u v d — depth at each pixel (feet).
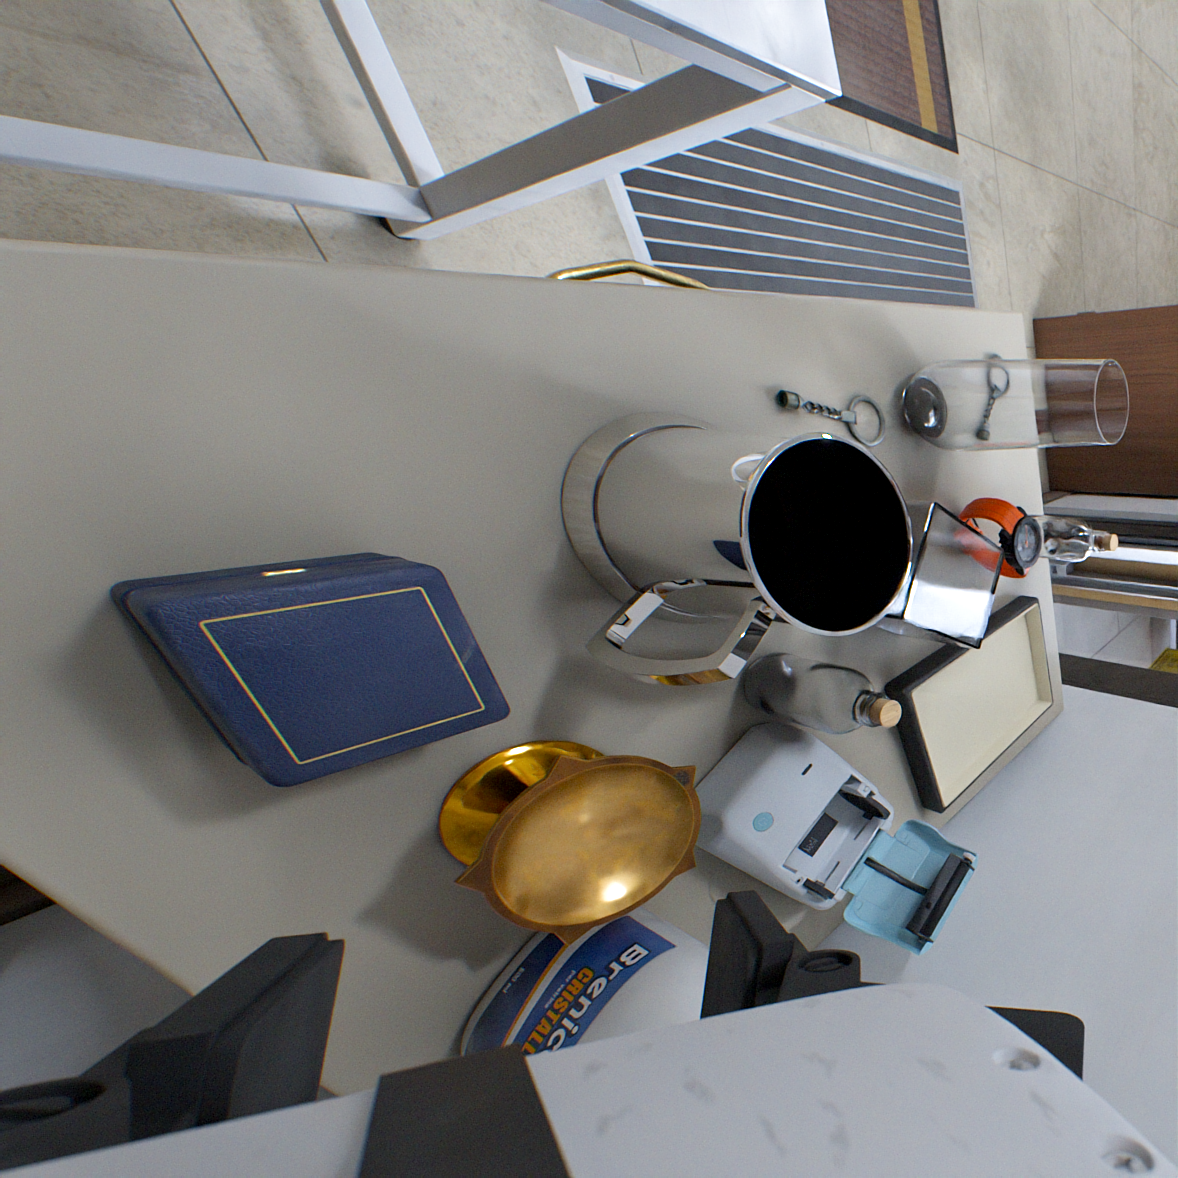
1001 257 5.179
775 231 3.437
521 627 0.815
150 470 0.555
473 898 0.823
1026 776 2.064
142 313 0.538
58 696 0.536
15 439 0.499
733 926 0.375
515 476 0.781
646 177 2.859
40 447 0.509
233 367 0.583
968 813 1.907
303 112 2.010
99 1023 1.405
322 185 1.826
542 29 2.470
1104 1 5.793
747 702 1.131
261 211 1.975
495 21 2.352
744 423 1.029
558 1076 0.182
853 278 3.936
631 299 0.855
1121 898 1.573
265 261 0.589
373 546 0.684
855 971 0.333
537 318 0.771
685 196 3.015
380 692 0.599
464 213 1.973
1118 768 2.077
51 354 0.506
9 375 0.493
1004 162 4.995
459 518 0.742
